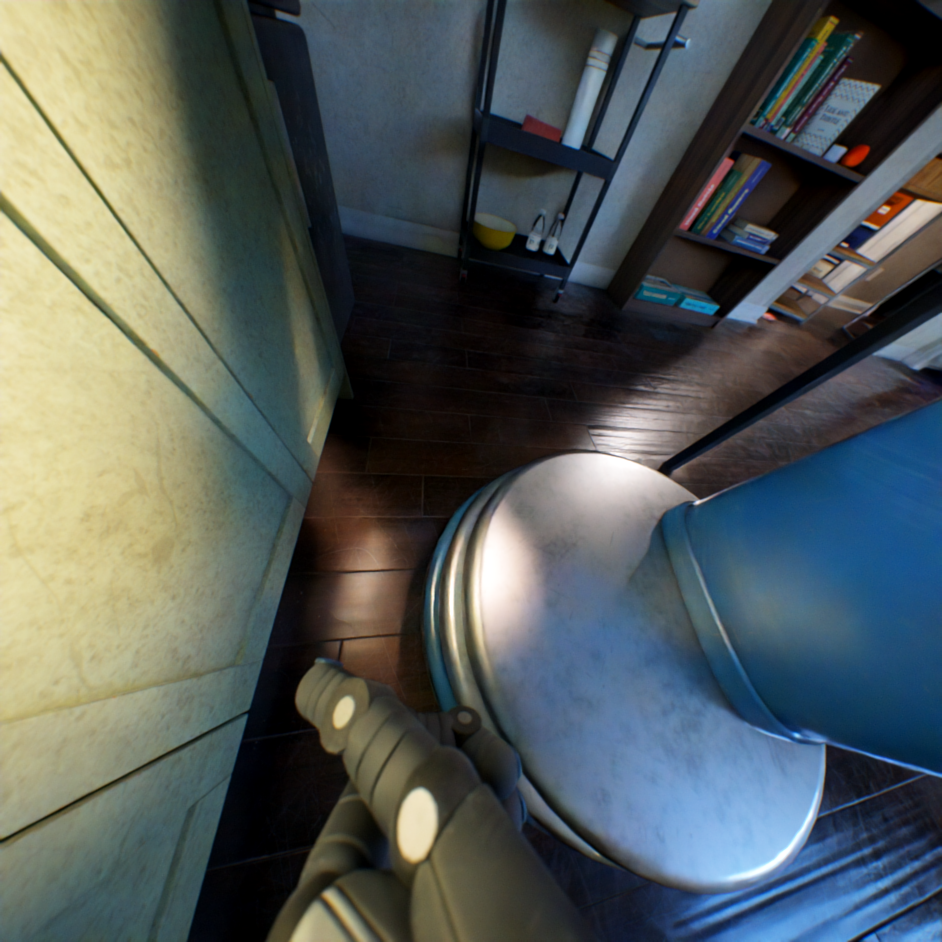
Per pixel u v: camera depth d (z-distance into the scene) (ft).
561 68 3.338
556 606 1.026
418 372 2.985
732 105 3.393
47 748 0.484
